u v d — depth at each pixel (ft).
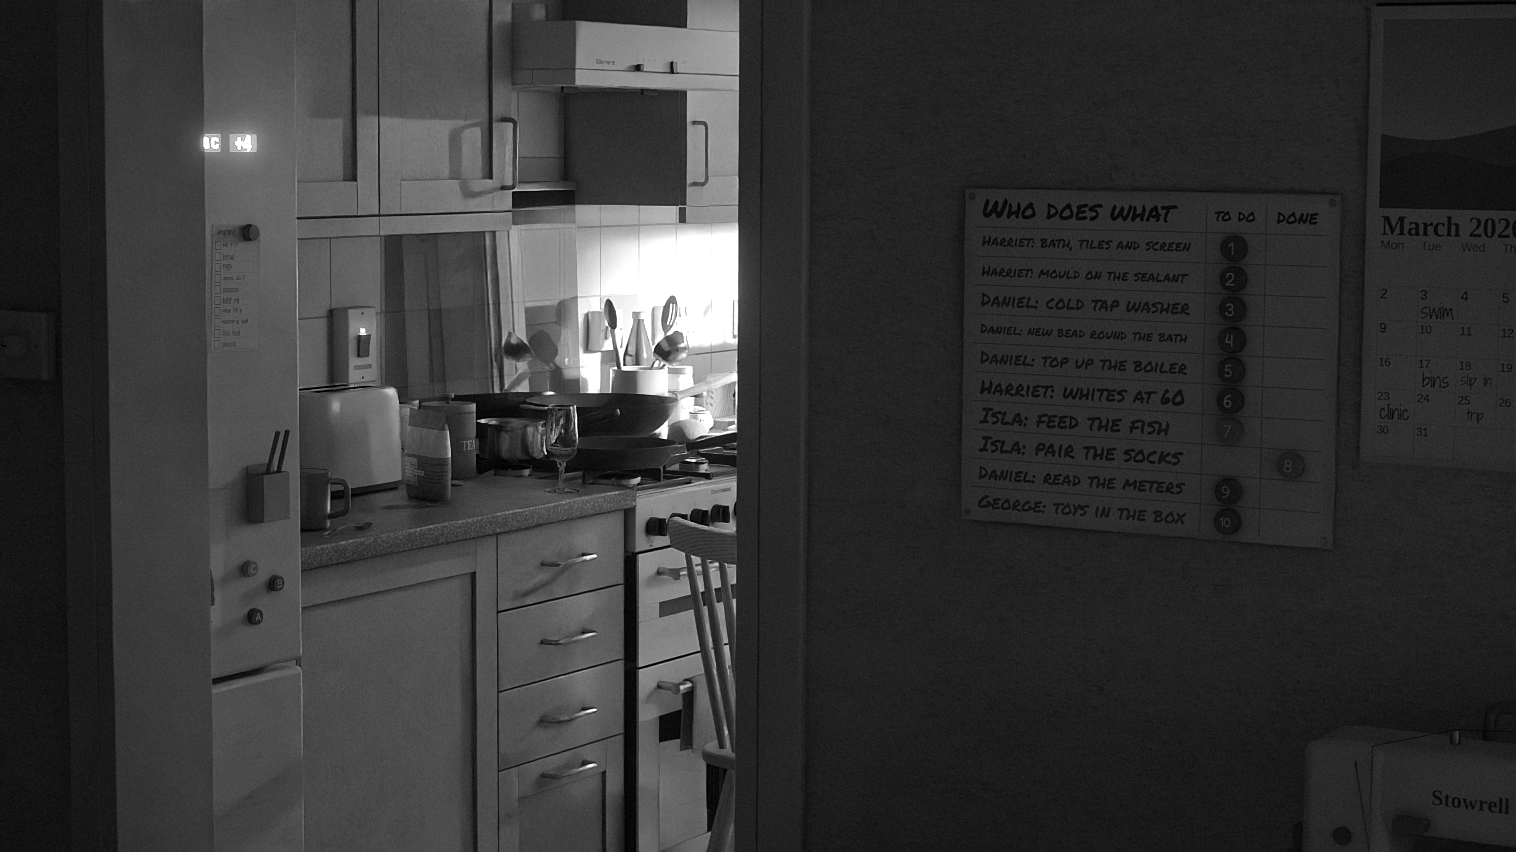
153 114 11.625
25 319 11.680
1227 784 9.107
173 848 11.985
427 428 16.591
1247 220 8.884
